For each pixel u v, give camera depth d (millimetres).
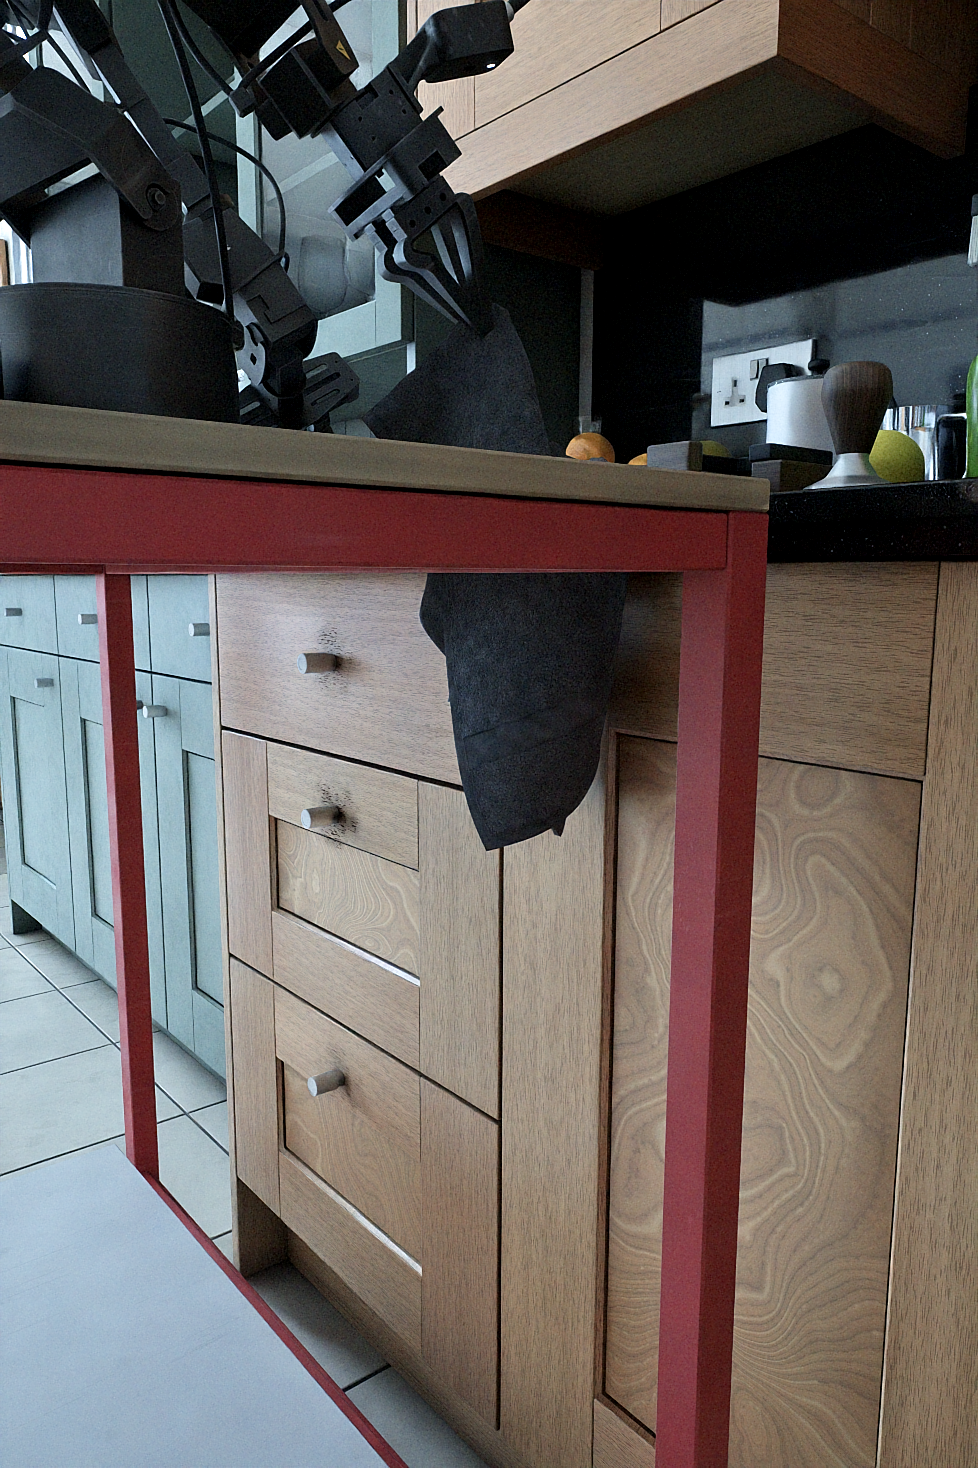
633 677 686
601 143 1052
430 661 859
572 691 642
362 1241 1041
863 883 576
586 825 733
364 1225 1037
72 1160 1106
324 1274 1258
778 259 1254
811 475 747
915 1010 551
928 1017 546
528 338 1484
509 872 805
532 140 1105
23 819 2402
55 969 2320
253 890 1159
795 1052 622
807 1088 618
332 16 574
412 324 1362
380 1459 732
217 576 1155
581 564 434
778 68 896
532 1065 805
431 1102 920
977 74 1071
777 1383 657
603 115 1026
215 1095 1758
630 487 445
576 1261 786
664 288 1391
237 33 568
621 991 732
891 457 701
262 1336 850
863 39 944
